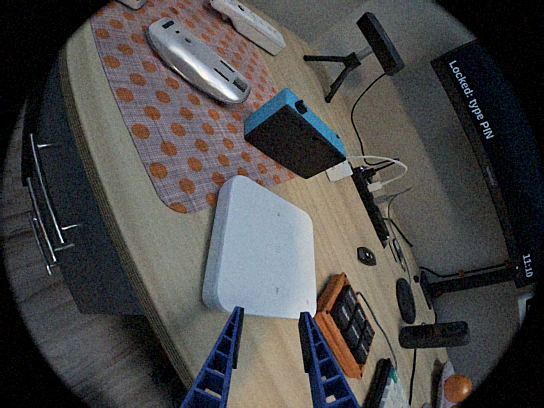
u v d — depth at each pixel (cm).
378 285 39.7
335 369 9.5
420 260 68.5
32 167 54.1
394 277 47.5
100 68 15.5
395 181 67.2
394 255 51.1
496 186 42.3
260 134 24.2
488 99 39.1
